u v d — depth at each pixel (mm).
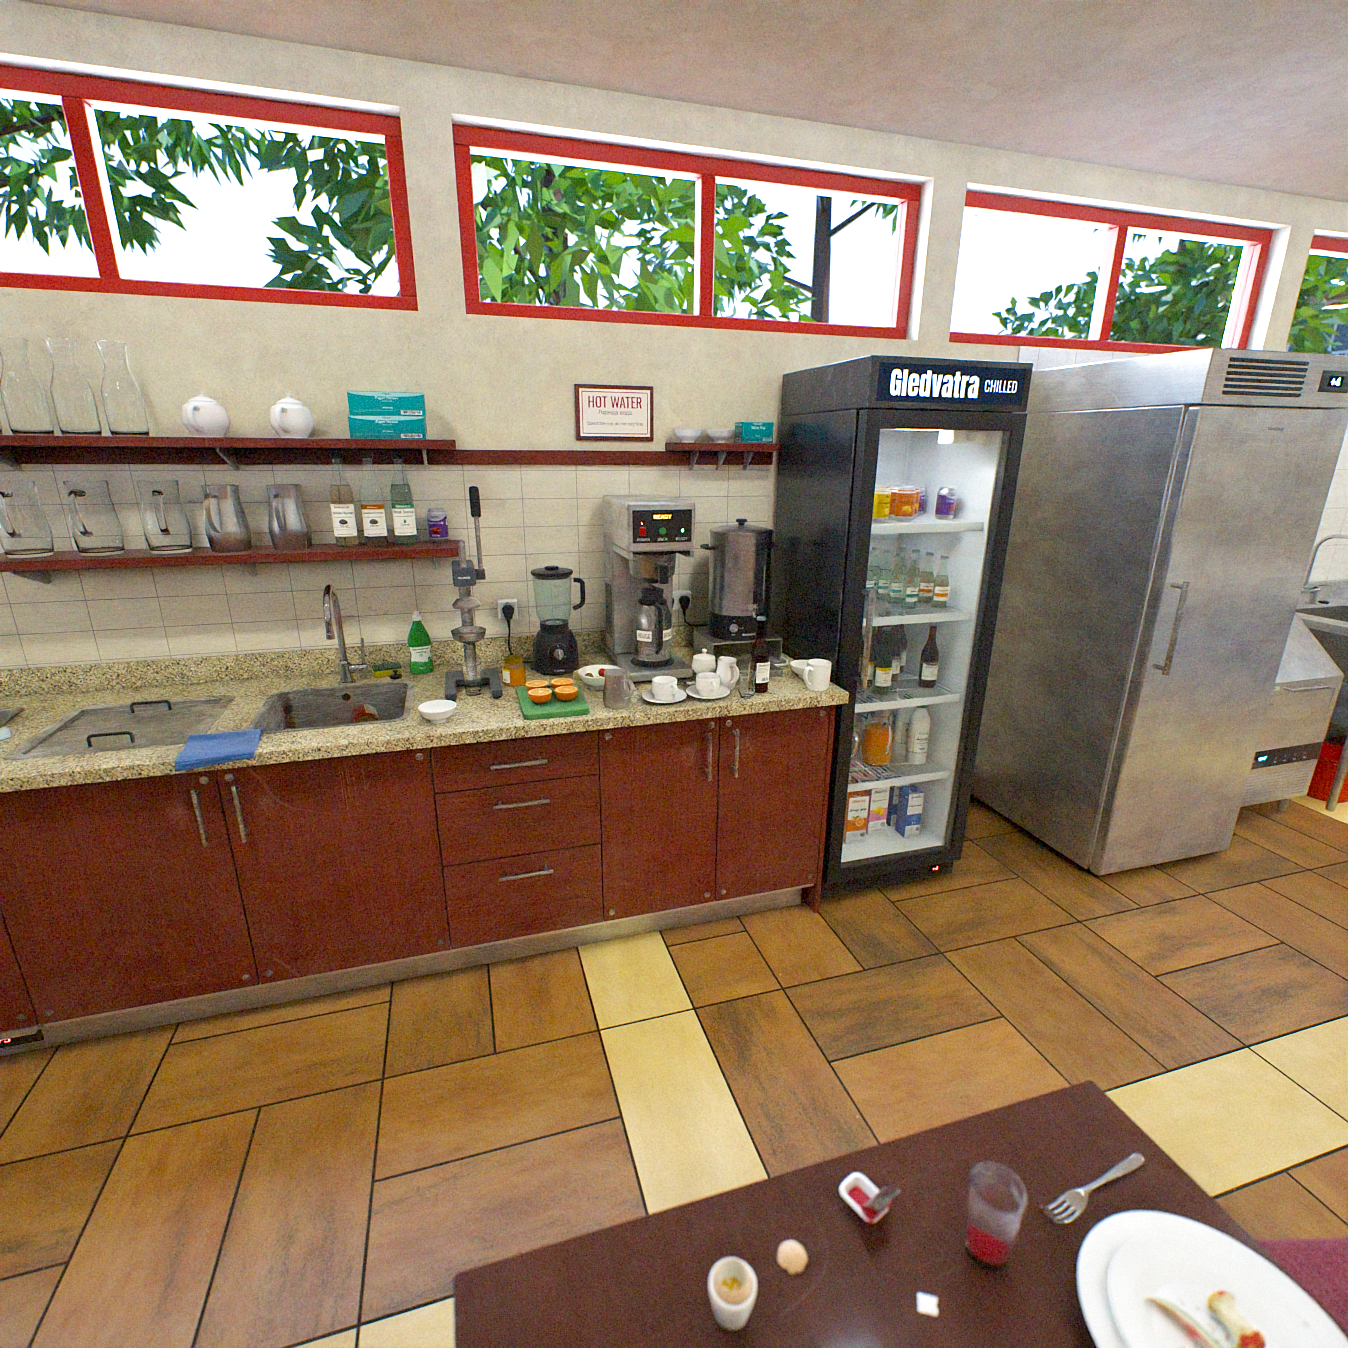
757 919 2658
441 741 2027
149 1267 1518
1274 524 2575
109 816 1871
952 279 2821
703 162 2505
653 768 2305
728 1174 1721
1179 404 2395
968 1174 953
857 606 2361
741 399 2716
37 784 1760
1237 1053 2079
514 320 2411
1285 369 2380
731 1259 801
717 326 2683
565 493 2619
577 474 2612
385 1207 1641
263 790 1967
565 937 2481
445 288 2324
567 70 2176
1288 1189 1696
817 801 2540
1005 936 2574
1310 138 2607
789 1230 883
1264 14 1873
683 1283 826
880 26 1939
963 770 2713
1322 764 3553
